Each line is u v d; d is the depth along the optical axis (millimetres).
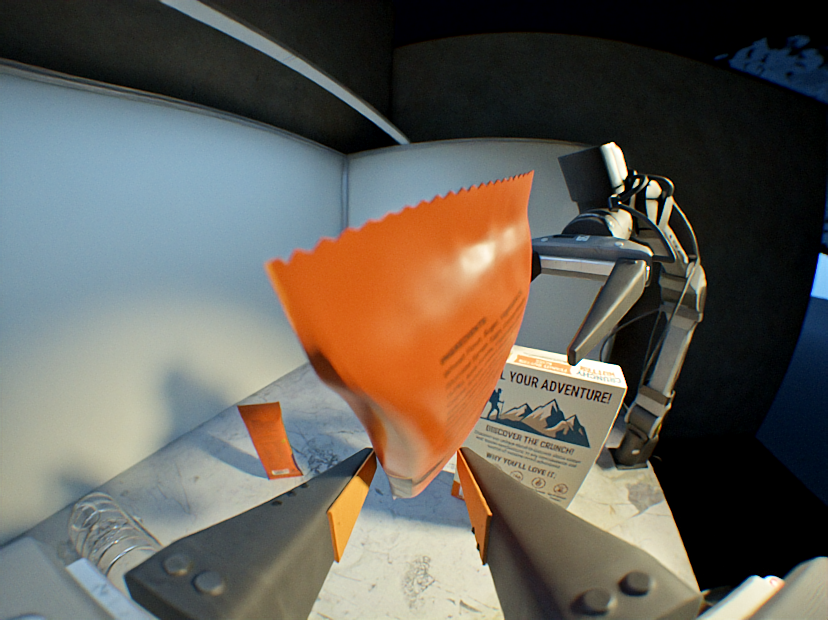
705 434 1110
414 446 60
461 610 198
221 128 446
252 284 673
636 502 308
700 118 677
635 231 204
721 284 915
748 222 711
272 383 772
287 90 668
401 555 291
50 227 143
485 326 59
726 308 924
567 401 267
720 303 942
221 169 492
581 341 107
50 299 161
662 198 194
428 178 886
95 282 251
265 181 641
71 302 203
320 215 910
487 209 54
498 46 1035
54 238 154
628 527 264
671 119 784
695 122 706
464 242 53
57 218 152
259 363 724
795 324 607
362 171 969
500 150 767
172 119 312
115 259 288
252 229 640
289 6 466
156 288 395
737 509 497
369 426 54
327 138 956
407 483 93
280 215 730
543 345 894
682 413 1187
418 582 245
